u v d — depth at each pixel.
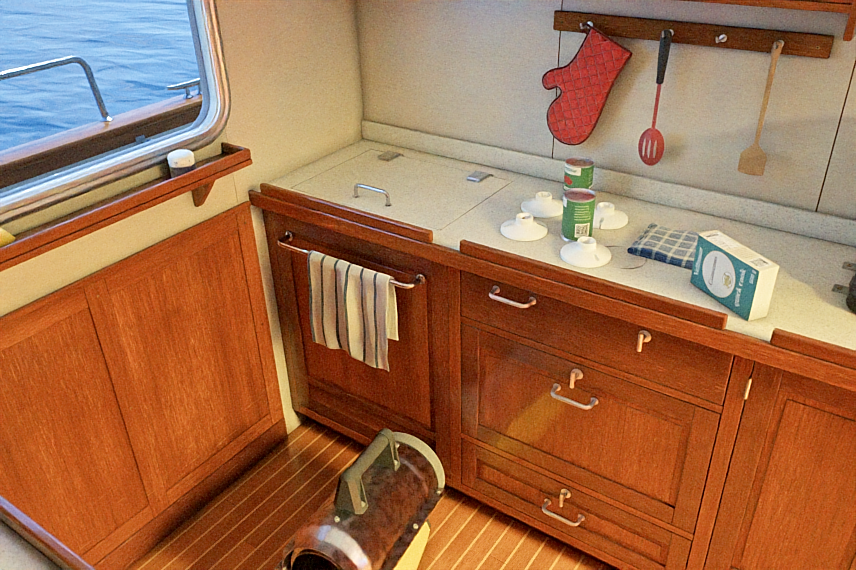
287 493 2.294
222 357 2.154
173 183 1.723
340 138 2.328
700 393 1.544
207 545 2.130
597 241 1.744
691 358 1.520
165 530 2.145
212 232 1.986
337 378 2.283
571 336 1.676
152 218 1.828
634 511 1.798
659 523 1.768
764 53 1.632
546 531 2.020
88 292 1.724
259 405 2.350
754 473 1.553
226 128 1.942
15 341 1.610
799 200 1.724
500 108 2.082
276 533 2.160
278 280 2.232
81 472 1.854
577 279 1.548
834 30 1.537
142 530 2.070
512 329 1.770
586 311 1.621
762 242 1.716
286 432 2.491
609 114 1.903
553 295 1.602
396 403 2.165
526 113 2.041
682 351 1.525
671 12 1.707
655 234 1.717
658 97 1.764
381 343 1.980
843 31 1.529
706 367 1.509
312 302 2.073
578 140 1.926
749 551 1.653
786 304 1.485
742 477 1.574
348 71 2.272
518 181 2.070
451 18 2.048
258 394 2.331
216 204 1.985
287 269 2.184
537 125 2.038
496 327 1.802
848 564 1.524
